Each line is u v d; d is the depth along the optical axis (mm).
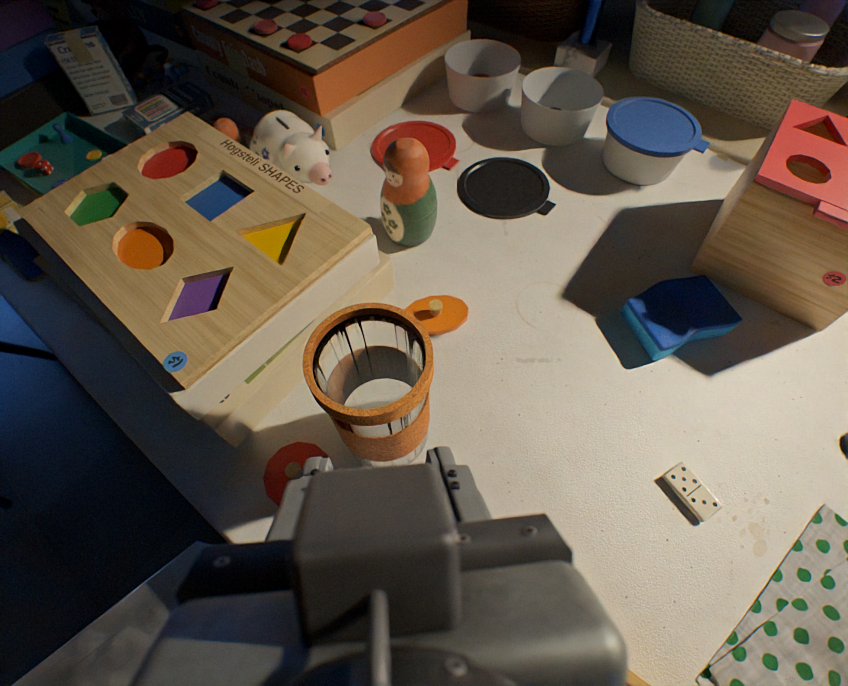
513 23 780
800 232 415
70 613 986
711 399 439
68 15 796
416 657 74
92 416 1232
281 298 382
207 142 492
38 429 1214
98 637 402
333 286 427
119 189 468
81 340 487
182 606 97
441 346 475
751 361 459
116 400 450
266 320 382
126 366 469
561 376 455
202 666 81
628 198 582
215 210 448
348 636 85
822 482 395
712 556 367
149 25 826
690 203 576
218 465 415
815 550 365
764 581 356
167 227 427
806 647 328
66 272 417
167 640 87
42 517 1094
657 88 710
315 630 84
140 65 772
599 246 541
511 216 561
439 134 648
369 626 75
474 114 677
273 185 453
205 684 78
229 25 610
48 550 1055
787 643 330
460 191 588
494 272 523
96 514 1098
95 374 465
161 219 433
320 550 82
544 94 664
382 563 83
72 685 383
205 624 91
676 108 578
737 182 536
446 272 524
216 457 419
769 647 329
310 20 611
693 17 720
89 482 1139
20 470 1156
